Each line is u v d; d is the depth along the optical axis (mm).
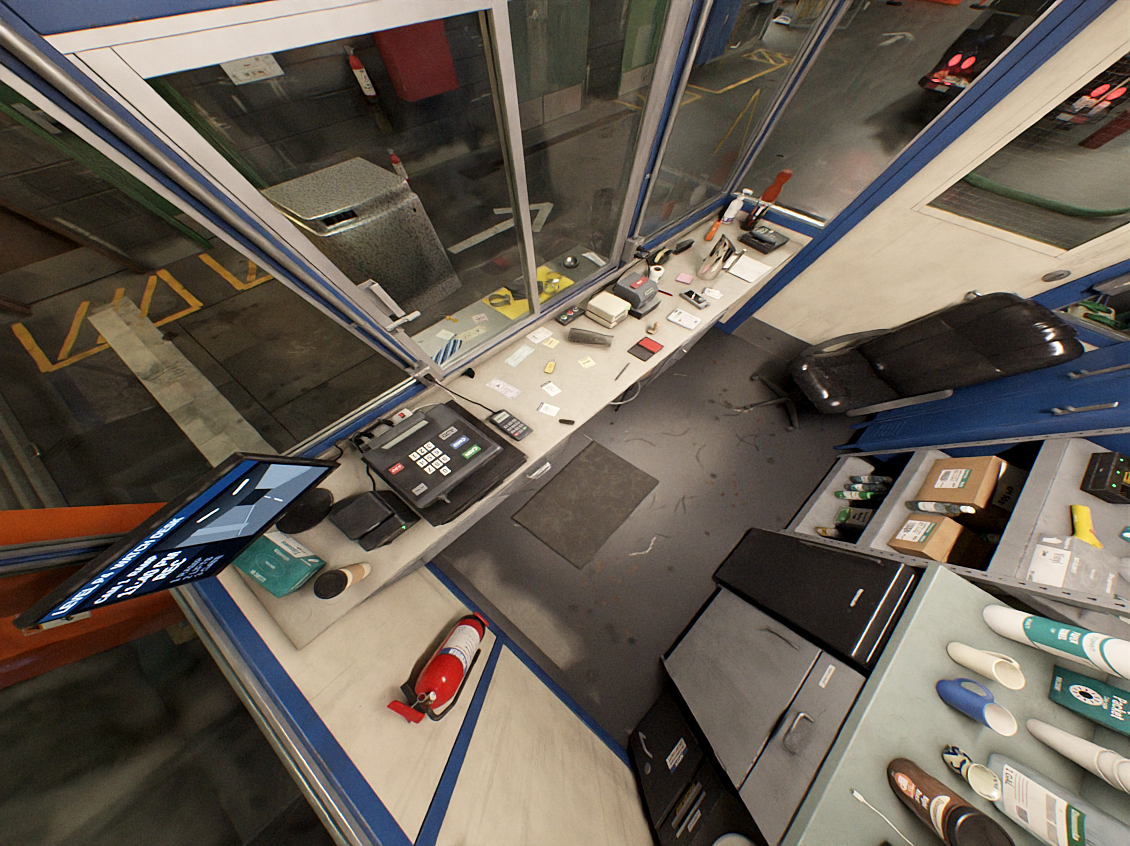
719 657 1203
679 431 2010
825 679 885
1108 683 788
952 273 1318
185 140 346
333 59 2391
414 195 1753
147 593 645
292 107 2442
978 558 1122
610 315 1194
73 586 523
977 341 1282
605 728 1348
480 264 2727
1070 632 720
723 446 1966
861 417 2077
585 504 1782
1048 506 941
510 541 1690
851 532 1649
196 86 2085
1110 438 1031
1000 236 1149
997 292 1218
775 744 841
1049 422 1103
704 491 1832
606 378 1178
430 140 3260
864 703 775
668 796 1025
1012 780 675
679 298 1381
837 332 1851
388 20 377
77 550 664
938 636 832
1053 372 1259
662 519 1755
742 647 1167
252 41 326
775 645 1080
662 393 2141
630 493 1812
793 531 1642
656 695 1402
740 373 2228
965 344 1322
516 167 652
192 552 673
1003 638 833
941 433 1415
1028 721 754
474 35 2836
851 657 855
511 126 578
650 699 1395
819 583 1111
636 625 1522
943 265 1315
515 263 2740
